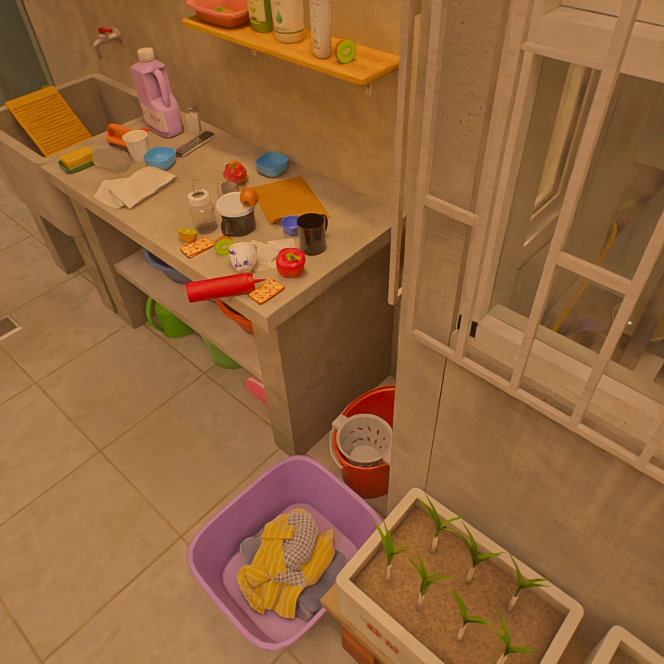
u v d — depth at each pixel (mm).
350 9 1501
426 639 1228
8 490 2054
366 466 1829
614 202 1586
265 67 1850
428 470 1459
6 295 2798
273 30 1637
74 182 1978
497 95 777
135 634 1704
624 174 1520
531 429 1086
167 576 1820
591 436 933
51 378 2415
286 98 1863
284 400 1839
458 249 957
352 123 1724
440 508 1395
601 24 653
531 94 764
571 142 1198
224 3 1764
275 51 1534
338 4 1518
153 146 2137
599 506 1075
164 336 2564
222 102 2116
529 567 1376
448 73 787
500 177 846
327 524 1919
